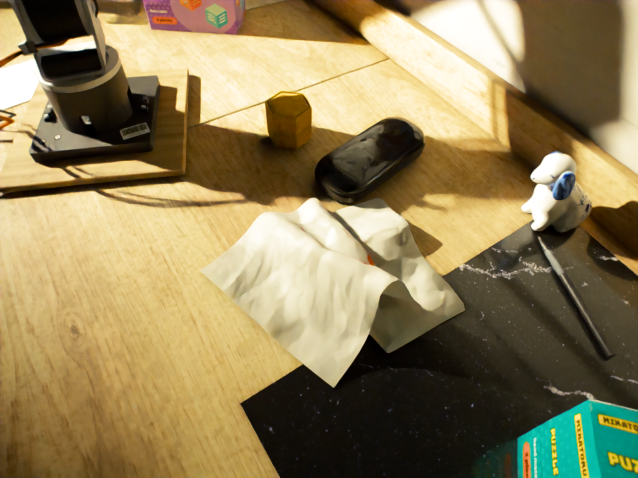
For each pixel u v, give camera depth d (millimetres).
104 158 504
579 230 478
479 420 349
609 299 424
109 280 418
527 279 435
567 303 419
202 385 361
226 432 339
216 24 695
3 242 439
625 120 434
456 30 573
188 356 375
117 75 487
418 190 509
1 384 352
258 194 494
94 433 333
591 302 421
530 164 539
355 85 634
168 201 482
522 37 495
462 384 367
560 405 358
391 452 332
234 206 482
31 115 549
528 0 467
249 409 348
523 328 401
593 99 454
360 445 335
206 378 364
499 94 534
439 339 391
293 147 540
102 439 331
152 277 422
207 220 468
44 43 433
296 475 320
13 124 554
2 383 353
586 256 456
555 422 285
